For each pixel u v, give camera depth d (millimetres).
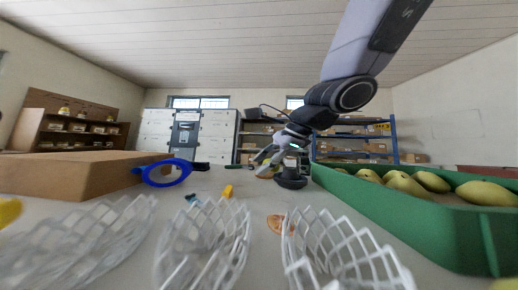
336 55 115
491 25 1027
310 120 134
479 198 241
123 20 1093
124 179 283
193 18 1054
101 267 94
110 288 94
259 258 123
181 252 126
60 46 1426
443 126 1483
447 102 1464
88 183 225
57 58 1429
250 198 256
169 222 111
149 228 132
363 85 110
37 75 1311
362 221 190
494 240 110
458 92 1386
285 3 919
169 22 1097
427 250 127
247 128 2200
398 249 139
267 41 1265
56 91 1438
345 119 1643
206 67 1741
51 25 1167
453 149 1394
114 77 1981
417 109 1744
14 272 92
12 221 141
